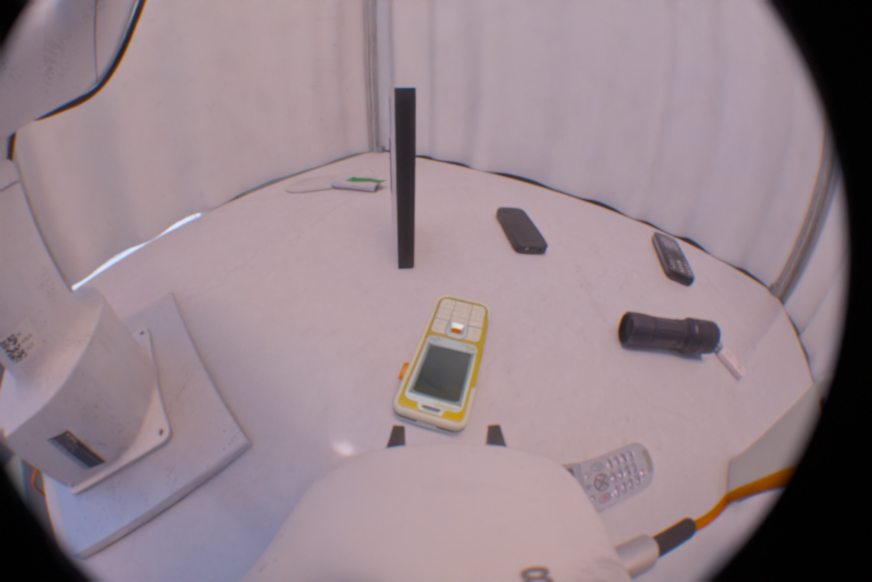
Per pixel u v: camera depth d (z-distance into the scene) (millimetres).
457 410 134
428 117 598
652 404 123
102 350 87
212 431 118
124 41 63
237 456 114
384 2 478
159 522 60
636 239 319
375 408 152
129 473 73
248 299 233
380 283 253
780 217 135
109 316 106
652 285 231
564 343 185
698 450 76
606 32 263
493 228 339
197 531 66
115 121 220
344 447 130
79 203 218
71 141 173
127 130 245
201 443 109
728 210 229
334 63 516
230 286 248
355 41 528
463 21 416
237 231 347
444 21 432
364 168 517
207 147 376
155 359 153
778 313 125
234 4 287
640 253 287
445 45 465
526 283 248
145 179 304
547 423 134
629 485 77
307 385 164
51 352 54
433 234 327
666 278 239
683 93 224
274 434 132
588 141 388
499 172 584
